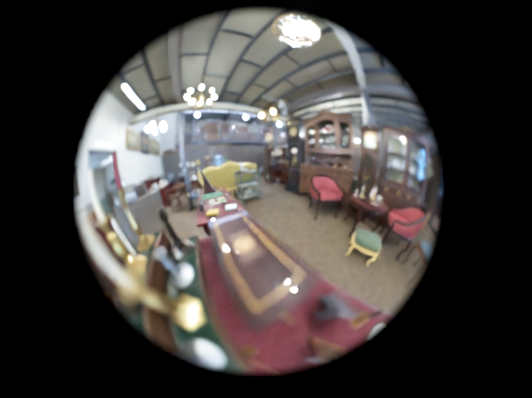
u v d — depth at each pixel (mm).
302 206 2129
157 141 2488
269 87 1633
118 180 88
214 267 272
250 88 1683
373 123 729
